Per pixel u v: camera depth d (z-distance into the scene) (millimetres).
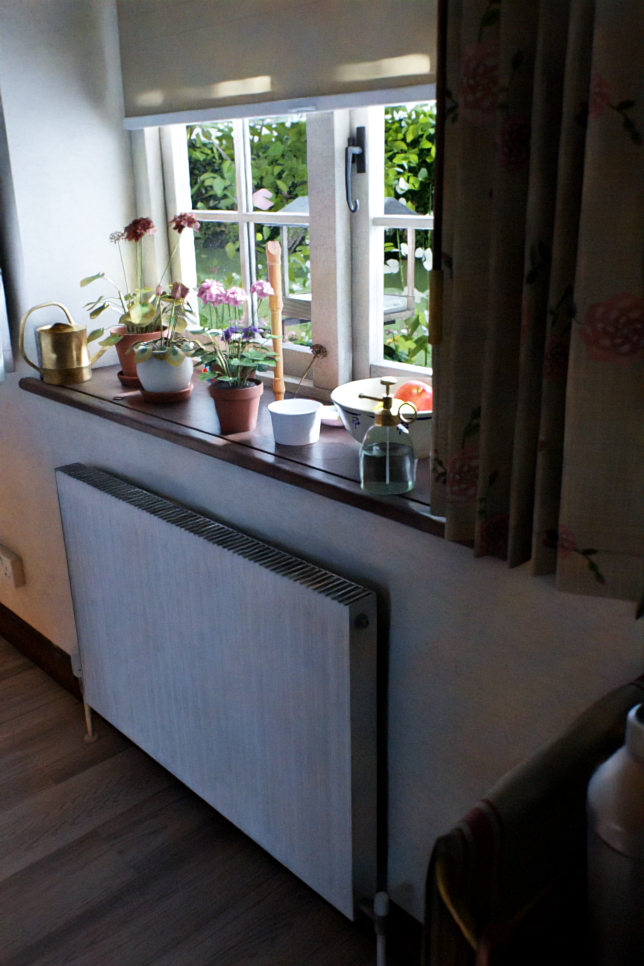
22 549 2407
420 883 1461
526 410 909
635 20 734
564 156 800
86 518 1860
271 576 1399
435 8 1334
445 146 933
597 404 838
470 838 705
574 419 850
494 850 732
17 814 1948
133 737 1958
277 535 1510
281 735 1497
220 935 1626
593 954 674
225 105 1743
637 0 729
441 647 1279
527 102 846
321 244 1680
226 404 1554
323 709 1390
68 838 1874
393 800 1458
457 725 1296
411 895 1488
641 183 774
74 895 1725
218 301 1527
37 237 1964
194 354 1522
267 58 1624
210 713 1666
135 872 1778
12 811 1958
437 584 1253
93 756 2136
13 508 2380
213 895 1716
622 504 862
